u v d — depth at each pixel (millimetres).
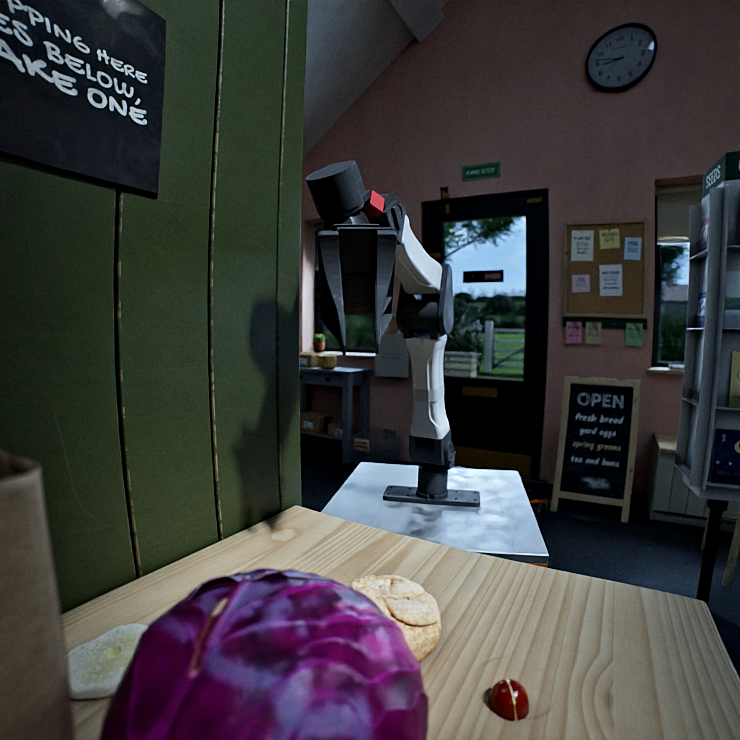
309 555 502
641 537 2067
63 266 350
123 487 415
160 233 435
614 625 354
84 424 377
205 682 150
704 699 274
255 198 551
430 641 322
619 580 1689
